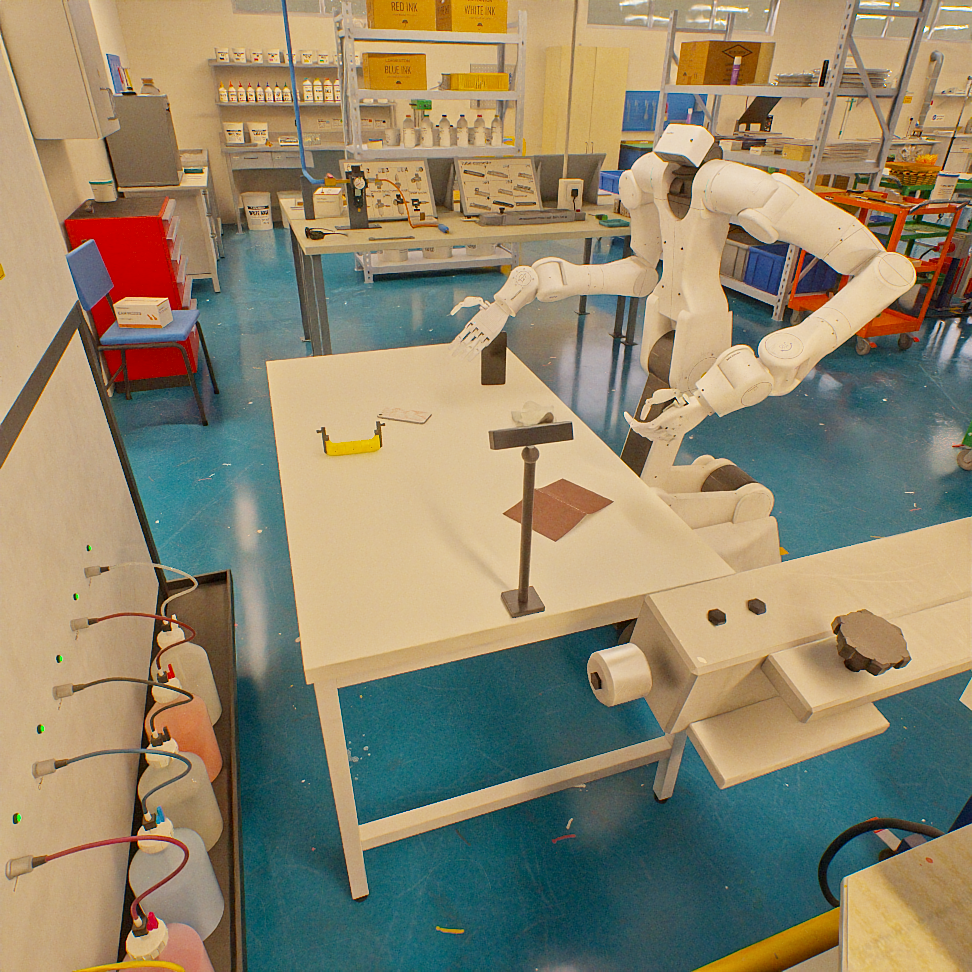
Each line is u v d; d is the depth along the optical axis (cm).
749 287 513.4
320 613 113.0
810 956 76.6
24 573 97.4
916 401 368.5
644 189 167.0
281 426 173.3
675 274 160.9
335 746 114.3
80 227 320.4
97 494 141.9
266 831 153.9
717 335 163.7
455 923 137.6
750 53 528.1
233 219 789.1
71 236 321.0
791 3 881.1
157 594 183.1
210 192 609.8
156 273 341.0
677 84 558.6
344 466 155.9
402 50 761.0
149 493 277.7
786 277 475.6
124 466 167.8
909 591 44.2
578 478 152.5
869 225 536.6
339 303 515.3
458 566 124.4
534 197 367.5
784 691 38.6
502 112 578.2
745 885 144.9
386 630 109.7
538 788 140.5
